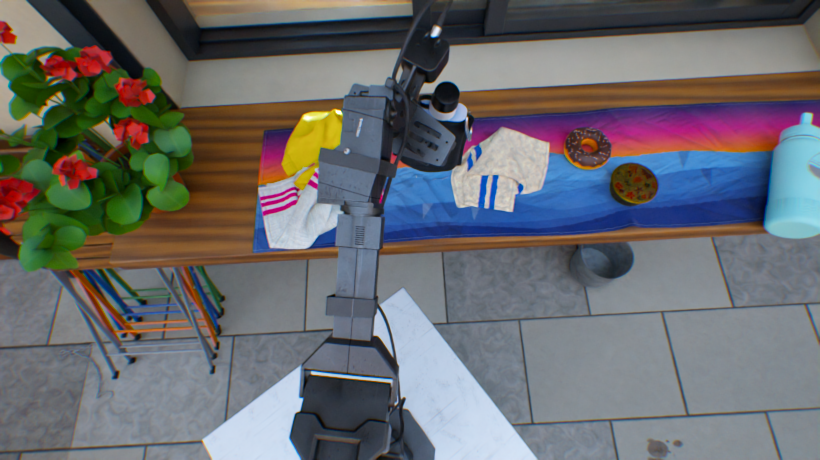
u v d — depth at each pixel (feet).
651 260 6.432
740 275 6.318
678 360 5.924
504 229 3.158
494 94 3.585
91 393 5.963
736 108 3.474
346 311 1.498
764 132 3.390
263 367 6.028
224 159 3.429
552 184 3.276
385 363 1.496
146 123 2.474
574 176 3.296
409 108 1.664
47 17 2.525
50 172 2.470
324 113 3.529
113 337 5.702
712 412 5.684
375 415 1.471
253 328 6.223
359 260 1.498
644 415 5.692
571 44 3.750
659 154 3.344
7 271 6.625
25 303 6.439
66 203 2.341
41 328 6.301
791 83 3.550
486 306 6.251
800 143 3.012
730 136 3.385
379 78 3.672
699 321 6.101
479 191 3.212
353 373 1.501
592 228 3.143
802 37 3.714
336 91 3.635
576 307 6.214
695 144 3.368
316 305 6.318
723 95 3.525
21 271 6.619
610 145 3.253
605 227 3.144
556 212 3.195
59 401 5.938
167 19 3.378
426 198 3.261
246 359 6.072
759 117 3.439
